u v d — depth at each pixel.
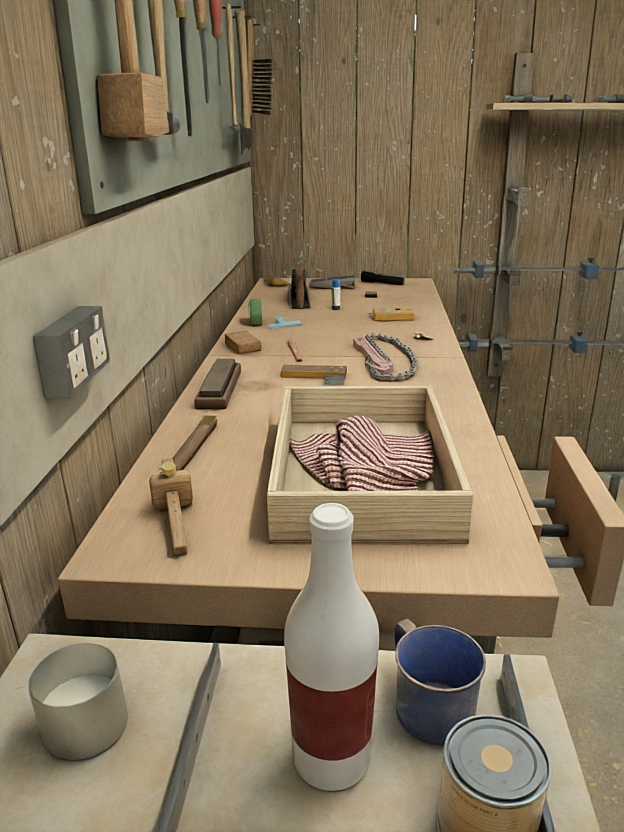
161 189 1.330
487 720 0.559
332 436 1.176
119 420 1.184
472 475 1.093
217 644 0.725
